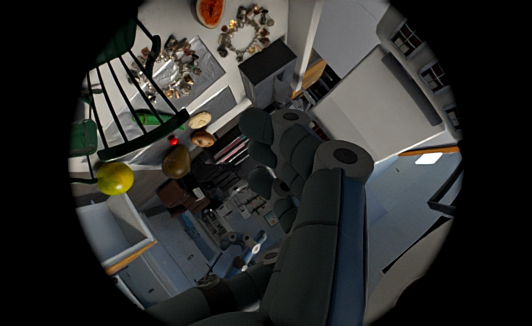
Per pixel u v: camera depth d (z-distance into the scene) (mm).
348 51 760
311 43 324
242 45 299
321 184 65
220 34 245
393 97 309
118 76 192
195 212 3546
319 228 51
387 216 2945
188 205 3477
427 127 287
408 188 3175
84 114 193
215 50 269
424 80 209
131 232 1667
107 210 1674
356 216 57
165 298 3008
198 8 163
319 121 437
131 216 1666
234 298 105
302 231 54
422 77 210
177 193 2954
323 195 60
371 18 533
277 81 366
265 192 152
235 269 404
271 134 108
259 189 154
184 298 94
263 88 370
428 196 2546
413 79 251
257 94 377
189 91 288
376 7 479
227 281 115
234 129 626
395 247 2213
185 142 486
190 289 104
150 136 136
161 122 140
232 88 406
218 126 542
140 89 135
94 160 279
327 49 882
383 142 364
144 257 3105
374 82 321
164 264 3276
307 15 254
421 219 2270
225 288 107
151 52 115
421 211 2404
